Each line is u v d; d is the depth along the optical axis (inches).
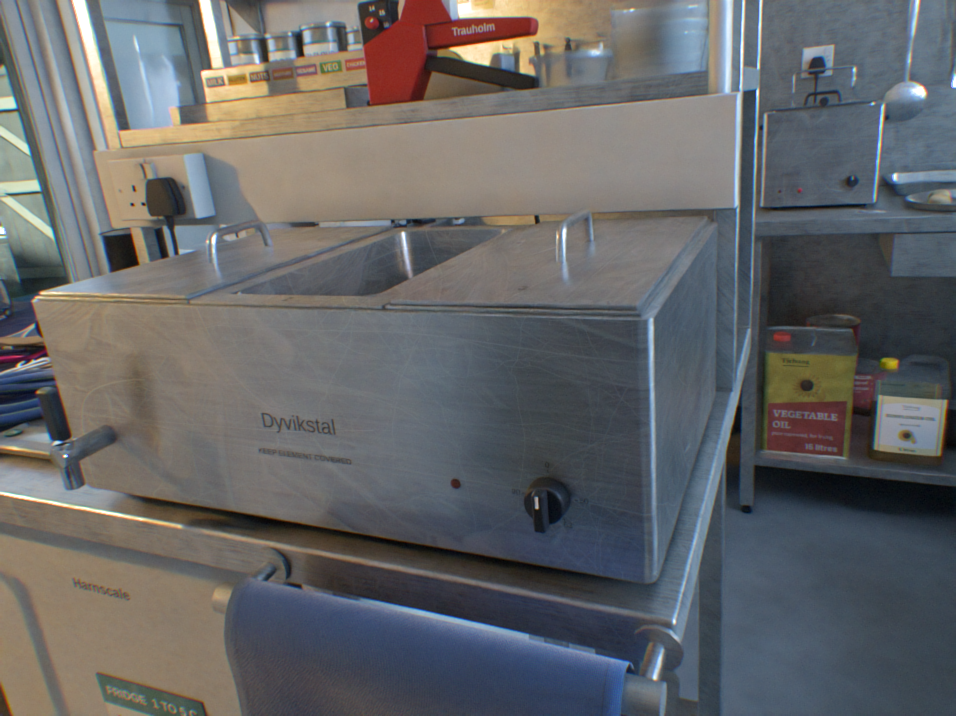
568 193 32.32
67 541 32.30
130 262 47.86
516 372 19.49
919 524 83.05
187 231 177.90
